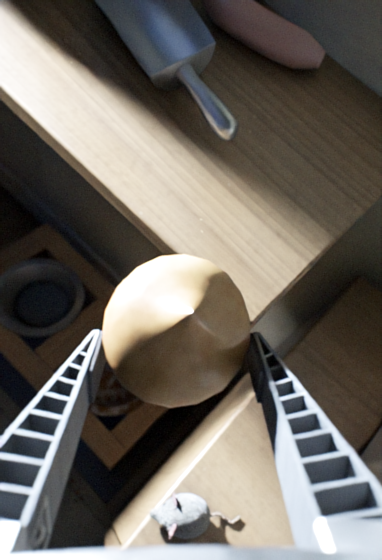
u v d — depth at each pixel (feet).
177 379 0.613
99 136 1.153
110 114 1.185
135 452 3.751
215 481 1.414
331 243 1.150
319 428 0.526
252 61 1.346
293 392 0.588
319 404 1.565
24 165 3.861
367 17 1.285
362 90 1.373
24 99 1.155
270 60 1.359
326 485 0.430
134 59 1.270
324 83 1.360
